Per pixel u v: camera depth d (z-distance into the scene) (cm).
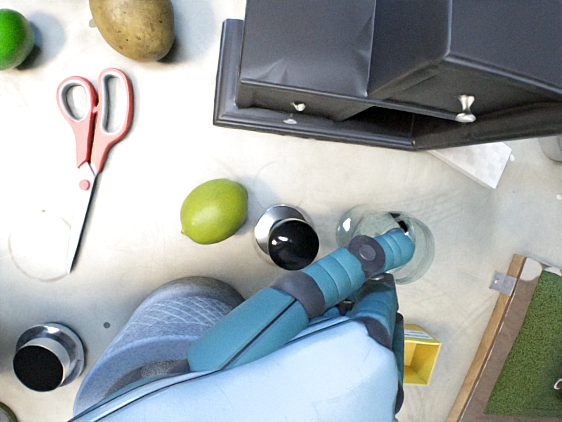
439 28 15.9
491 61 15.7
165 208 34.6
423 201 39.3
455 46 15.3
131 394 6.8
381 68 22.5
